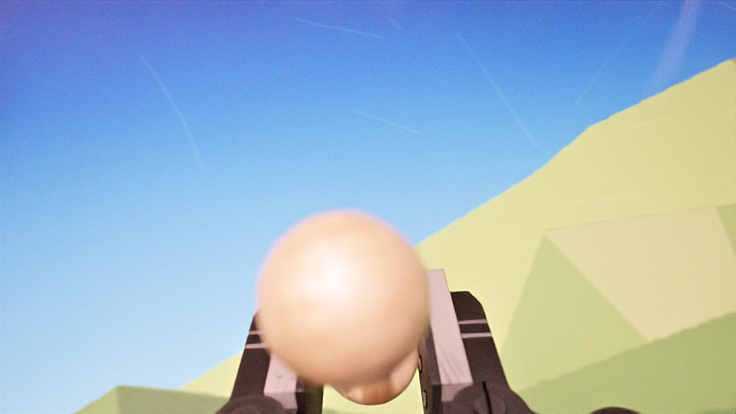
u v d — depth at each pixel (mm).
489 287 337
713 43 543
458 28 562
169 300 329
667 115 460
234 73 501
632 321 321
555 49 534
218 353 305
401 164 416
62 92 479
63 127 445
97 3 596
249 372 99
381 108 465
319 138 437
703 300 331
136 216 377
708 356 305
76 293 332
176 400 286
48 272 343
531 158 421
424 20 573
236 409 83
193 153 423
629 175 408
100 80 492
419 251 356
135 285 337
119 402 285
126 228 369
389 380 112
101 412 281
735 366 301
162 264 348
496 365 98
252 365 101
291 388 90
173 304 327
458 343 98
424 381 105
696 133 444
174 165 413
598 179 405
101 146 429
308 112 461
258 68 507
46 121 450
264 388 96
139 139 435
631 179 405
